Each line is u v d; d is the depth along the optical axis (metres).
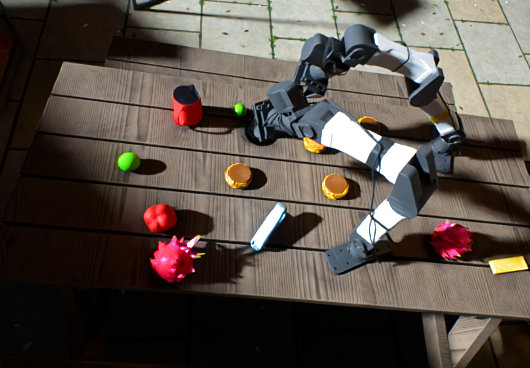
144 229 1.081
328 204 1.200
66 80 1.275
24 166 1.119
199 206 1.135
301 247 1.124
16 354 1.540
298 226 1.149
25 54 2.210
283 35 2.573
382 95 1.838
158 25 2.456
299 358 1.673
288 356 1.671
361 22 2.740
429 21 2.847
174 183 1.158
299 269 1.090
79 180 1.130
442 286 1.127
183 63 1.754
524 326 1.880
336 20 2.713
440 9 2.930
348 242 1.137
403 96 1.849
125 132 1.216
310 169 1.248
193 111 1.201
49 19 2.354
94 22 2.393
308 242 1.131
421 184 0.787
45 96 2.101
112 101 1.266
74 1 2.450
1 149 1.926
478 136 1.411
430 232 1.202
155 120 1.252
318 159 1.270
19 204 1.066
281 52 2.500
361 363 1.699
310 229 1.150
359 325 1.772
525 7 3.086
